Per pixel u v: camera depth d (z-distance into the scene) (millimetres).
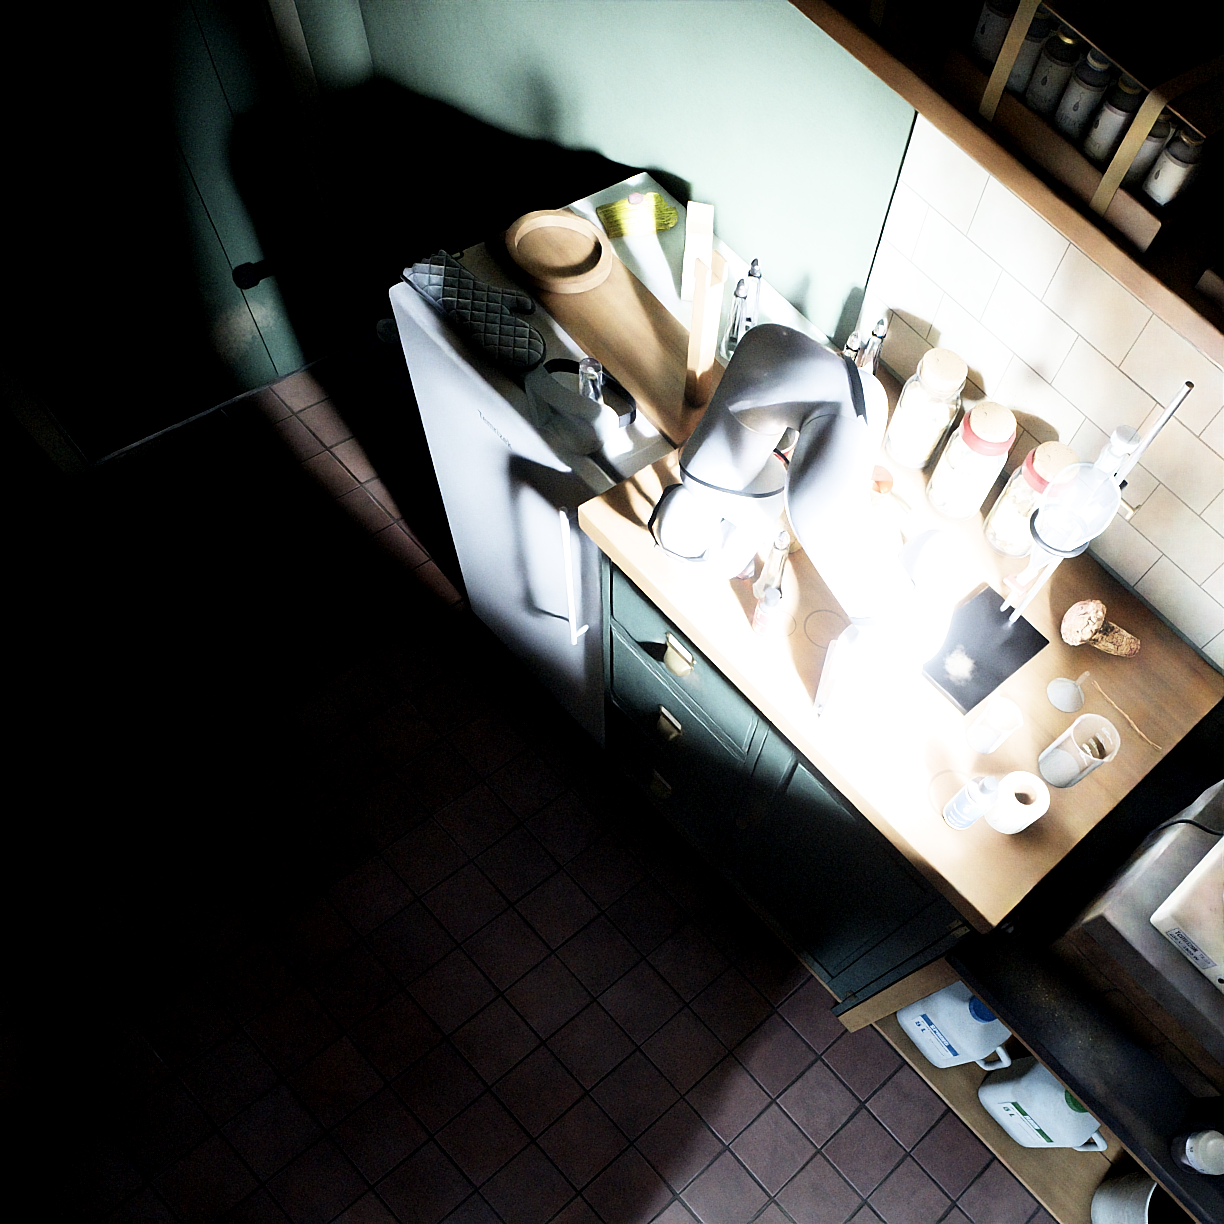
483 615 1980
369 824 1866
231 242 1885
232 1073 1661
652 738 1616
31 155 1550
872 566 757
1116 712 1189
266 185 1849
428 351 1300
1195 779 1347
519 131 1609
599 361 1266
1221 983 1003
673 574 1143
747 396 730
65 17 1449
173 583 1976
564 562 1333
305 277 2054
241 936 1746
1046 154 811
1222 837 1090
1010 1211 1818
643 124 1382
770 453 809
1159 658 1233
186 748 1855
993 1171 1840
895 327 1268
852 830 1243
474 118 1681
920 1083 1877
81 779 1796
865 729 1102
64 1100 1600
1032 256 1057
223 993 1705
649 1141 1746
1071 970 1196
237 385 2137
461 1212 1647
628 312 1306
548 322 1292
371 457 2175
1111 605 1251
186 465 2083
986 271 1112
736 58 1188
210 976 1712
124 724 1849
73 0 1440
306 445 2156
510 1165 1688
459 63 1611
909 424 1199
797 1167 1777
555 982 1819
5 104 1479
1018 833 1100
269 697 1922
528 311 1270
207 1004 1694
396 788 1903
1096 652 1218
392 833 1868
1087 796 1136
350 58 1778
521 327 1244
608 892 1903
